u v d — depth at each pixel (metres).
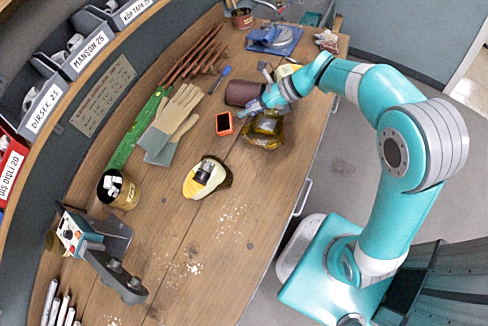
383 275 0.309
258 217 0.475
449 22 0.922
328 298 0.465
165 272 0.449
